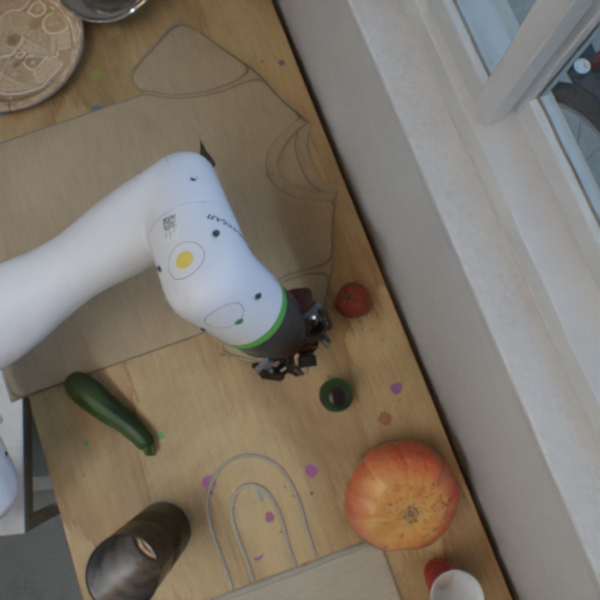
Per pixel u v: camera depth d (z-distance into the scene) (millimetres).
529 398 529
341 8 712
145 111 1019
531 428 528
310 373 934
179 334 947
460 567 876
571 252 523
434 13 562
